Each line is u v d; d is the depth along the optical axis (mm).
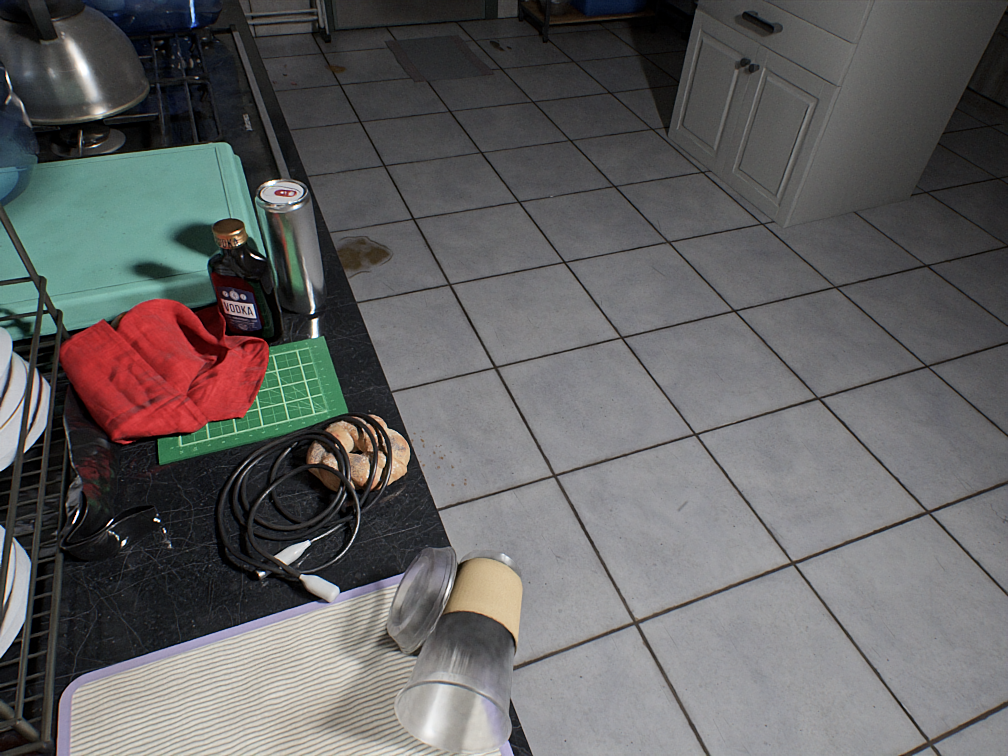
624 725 1285
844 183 2515
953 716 1329
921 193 2793
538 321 2095
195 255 822
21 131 1032
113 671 520
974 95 3403
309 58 3430
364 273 2217
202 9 1536
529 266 2292
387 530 622
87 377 680
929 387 1981
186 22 1476
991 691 1367
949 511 1673
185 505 629
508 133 2969
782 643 1414
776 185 2517
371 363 772
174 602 563
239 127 1139
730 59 2567
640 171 2792
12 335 747
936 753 1282
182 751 484
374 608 566
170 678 518
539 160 2813
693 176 2787
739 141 2630
